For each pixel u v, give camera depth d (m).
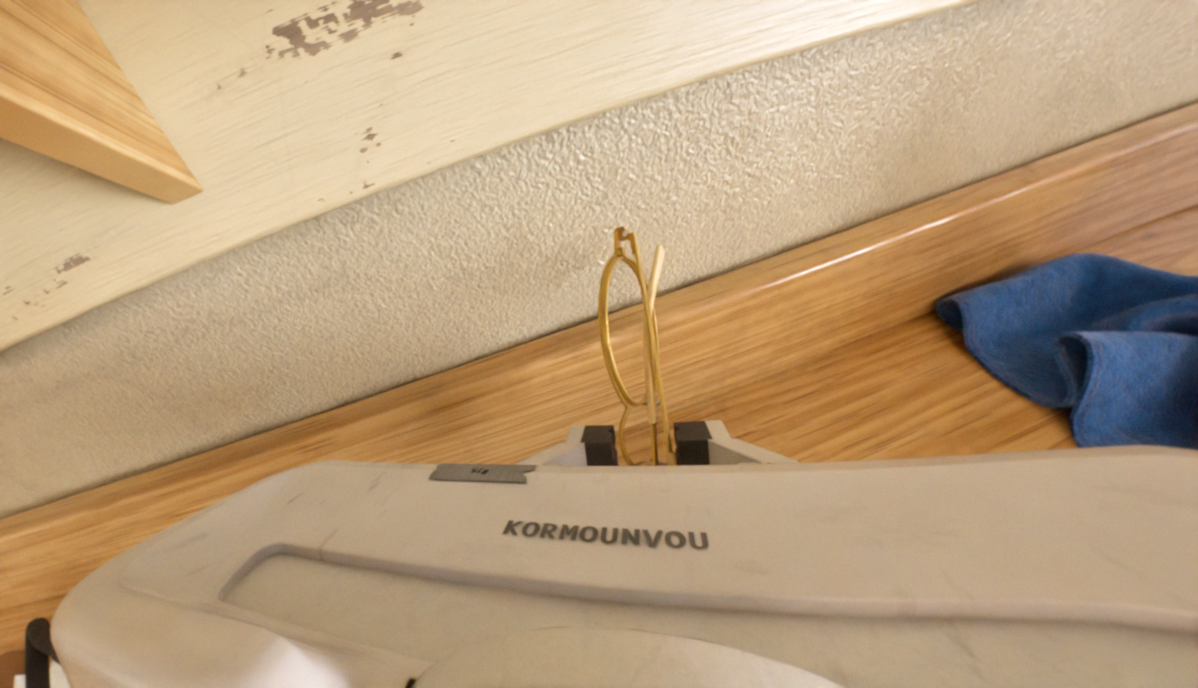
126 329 0.152
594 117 0.137
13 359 0.150
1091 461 0.053
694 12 0.105
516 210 0.153
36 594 0.223
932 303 0.200
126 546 0.204
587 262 0.172
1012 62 0.147
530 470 0.091
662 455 0.196
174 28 0.088
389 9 0.094
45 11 0.070
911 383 0.181
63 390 0.163
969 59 0.144
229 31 0.091
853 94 0.146
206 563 0.069
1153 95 0.169
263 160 0.109
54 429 0.175
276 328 0.165
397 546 0.070
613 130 0.141
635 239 0.128
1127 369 0.131
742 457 0.096
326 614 0.058
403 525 0.076
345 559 0.070
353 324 0.170
